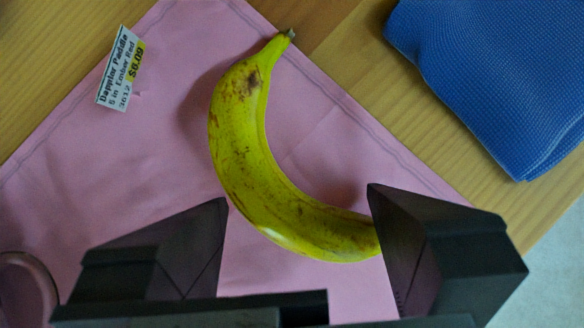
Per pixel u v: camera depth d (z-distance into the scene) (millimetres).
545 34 196
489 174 200
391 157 203
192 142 211
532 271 950
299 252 179
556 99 192
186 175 210
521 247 196
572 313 937
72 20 222
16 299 213
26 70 222
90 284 99
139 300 90
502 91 191
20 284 214
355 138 205
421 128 204
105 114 216
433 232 99
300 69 209
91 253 105
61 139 217
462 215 104
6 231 216
